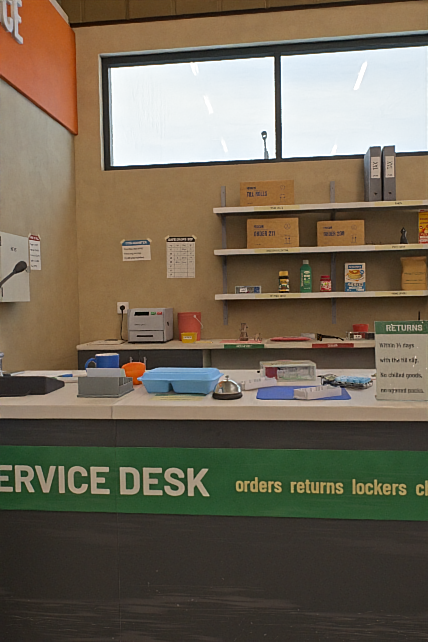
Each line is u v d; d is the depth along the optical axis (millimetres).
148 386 1682
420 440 1449
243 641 1525
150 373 1678
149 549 1546
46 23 3647
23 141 3361
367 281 3982
